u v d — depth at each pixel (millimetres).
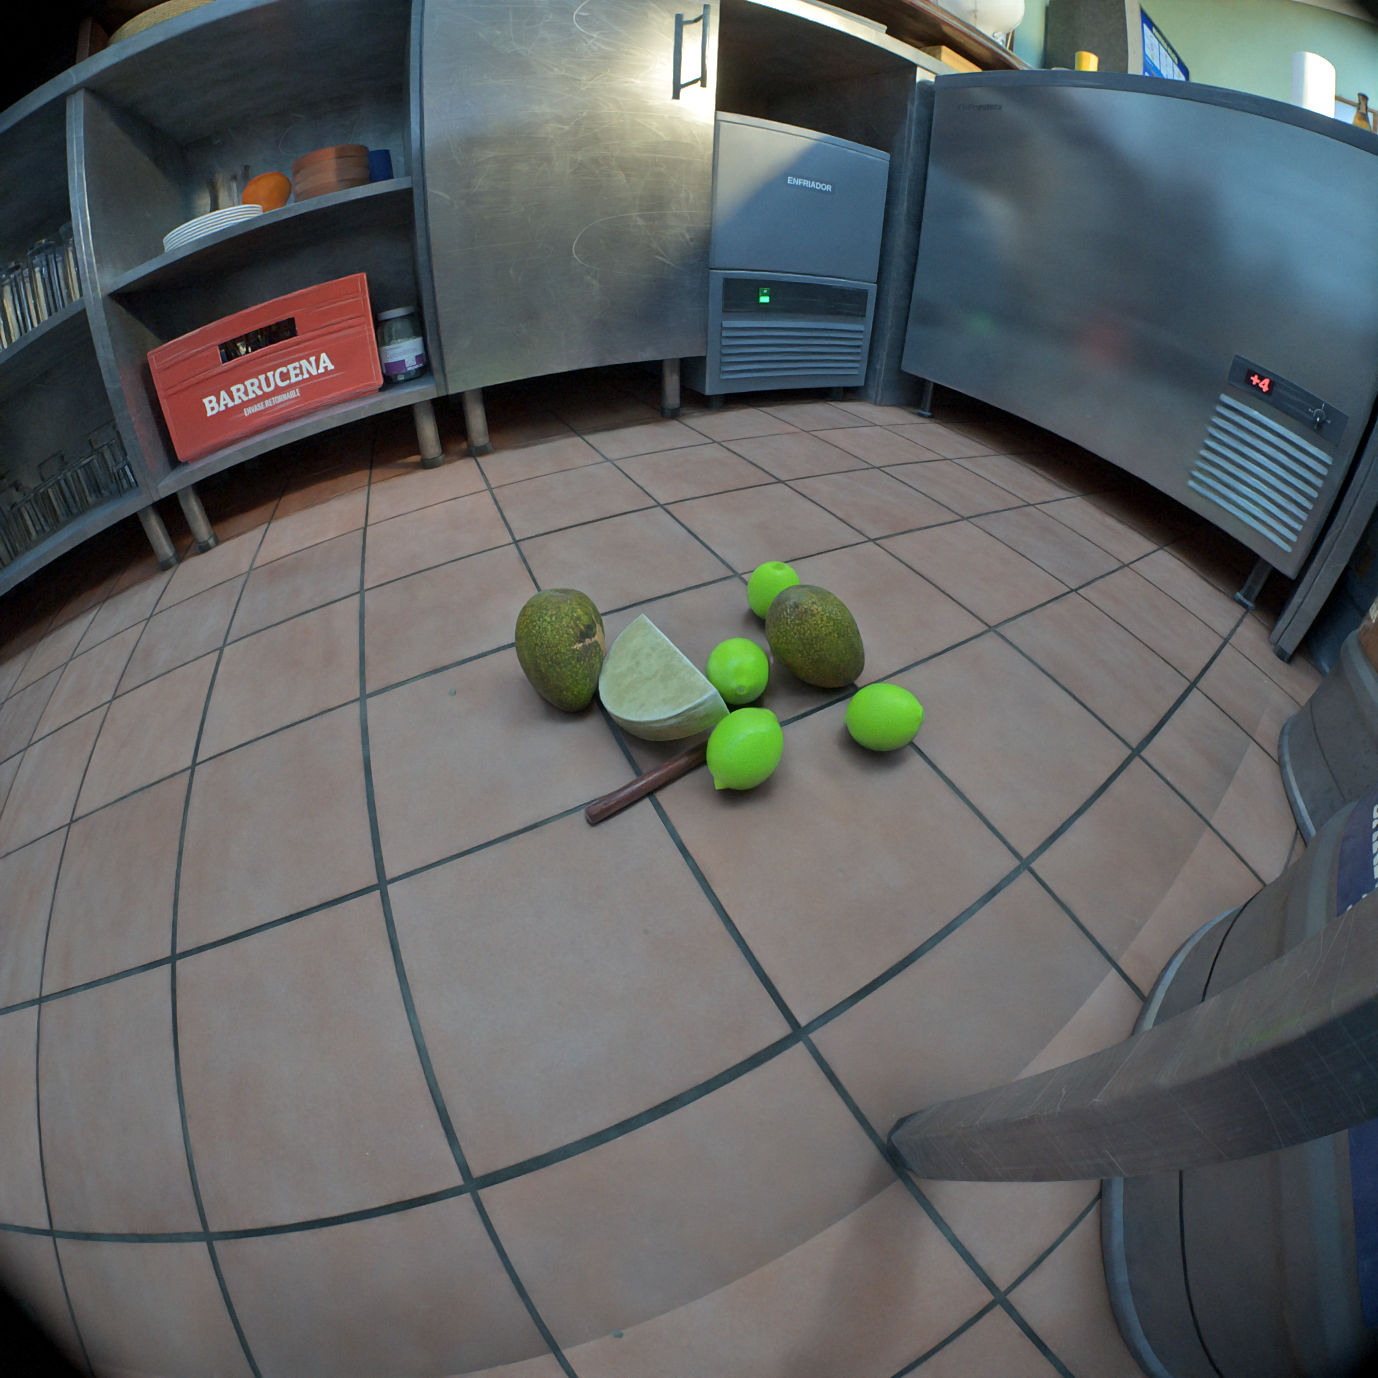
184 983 221
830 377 1112
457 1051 239
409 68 355
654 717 366
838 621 409
